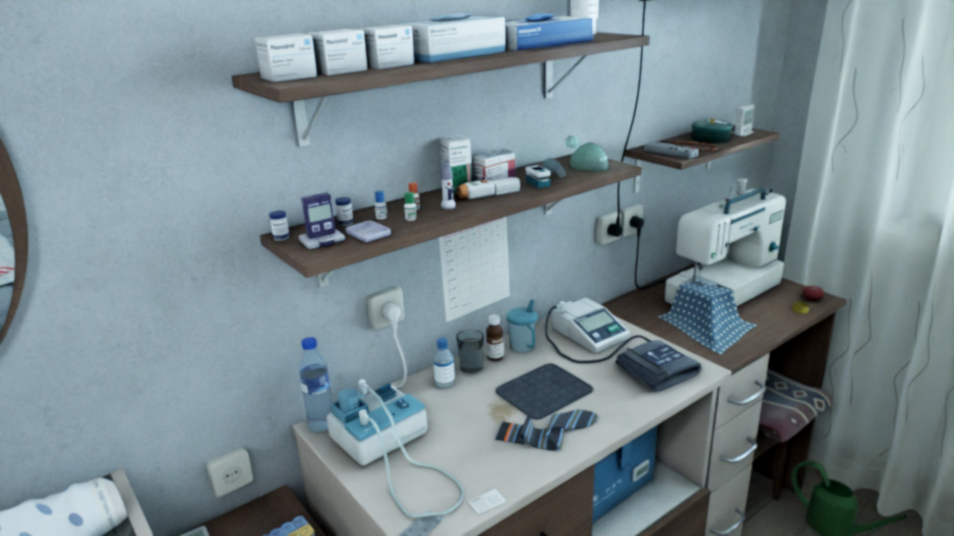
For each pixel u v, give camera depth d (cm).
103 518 117.4
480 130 164.2
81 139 114.1
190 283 132.6
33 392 121.4
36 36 106.2
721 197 236.4
